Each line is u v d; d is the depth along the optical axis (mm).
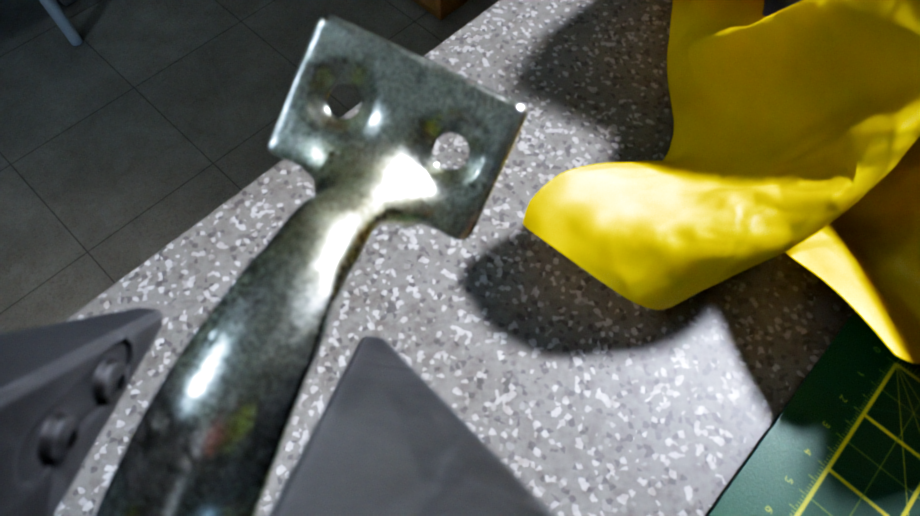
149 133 1398
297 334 85
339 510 55
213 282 241
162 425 82
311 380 224
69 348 82
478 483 62
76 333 88
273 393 84
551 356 230
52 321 1192
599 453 215
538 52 300
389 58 106
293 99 108
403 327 234
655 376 228
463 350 231
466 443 71
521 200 261
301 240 90
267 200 258
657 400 224
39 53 1498
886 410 221
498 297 241
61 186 1329
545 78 292
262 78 1478
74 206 1308
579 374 228
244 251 247
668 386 226
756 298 243
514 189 264
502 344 232
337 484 59
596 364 229
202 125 1411
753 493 207
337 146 108
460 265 247
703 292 244
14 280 1228
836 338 233
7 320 1190
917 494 208
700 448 217
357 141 107
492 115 106
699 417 221
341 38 106
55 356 79
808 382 225
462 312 238
